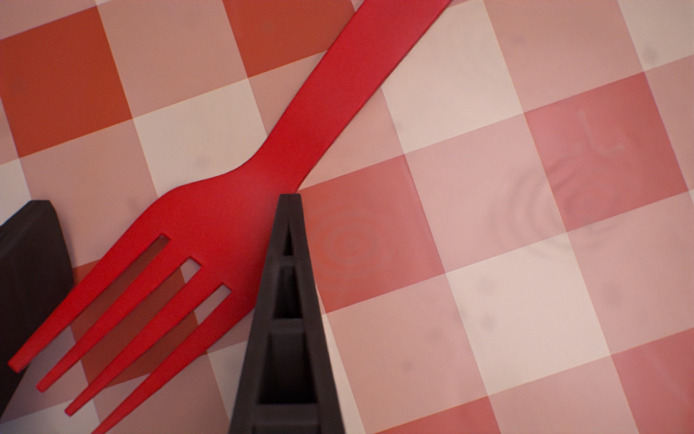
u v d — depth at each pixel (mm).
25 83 142
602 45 136
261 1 140
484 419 134
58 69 142
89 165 140
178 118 140
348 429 135
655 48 136
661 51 136
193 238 130
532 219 135
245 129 139
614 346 133
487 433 133
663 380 132
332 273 137
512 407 133
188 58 141
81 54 142
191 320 138
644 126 135
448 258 136
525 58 137
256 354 85
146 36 141
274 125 139
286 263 104
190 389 137
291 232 112
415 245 136
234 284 129
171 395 137
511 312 134
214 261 129
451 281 135
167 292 138
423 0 132
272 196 135
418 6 132
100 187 140
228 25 140
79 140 141
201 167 139
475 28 138
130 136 140
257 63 140
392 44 132
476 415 134
